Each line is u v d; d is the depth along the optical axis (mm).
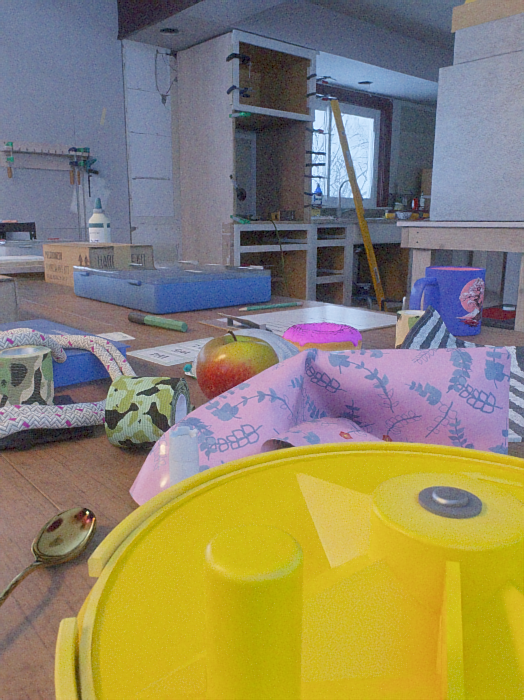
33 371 480
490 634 130
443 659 125
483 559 133
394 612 137
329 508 194
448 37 4809
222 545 102
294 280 4655
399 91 5496
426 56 4977
